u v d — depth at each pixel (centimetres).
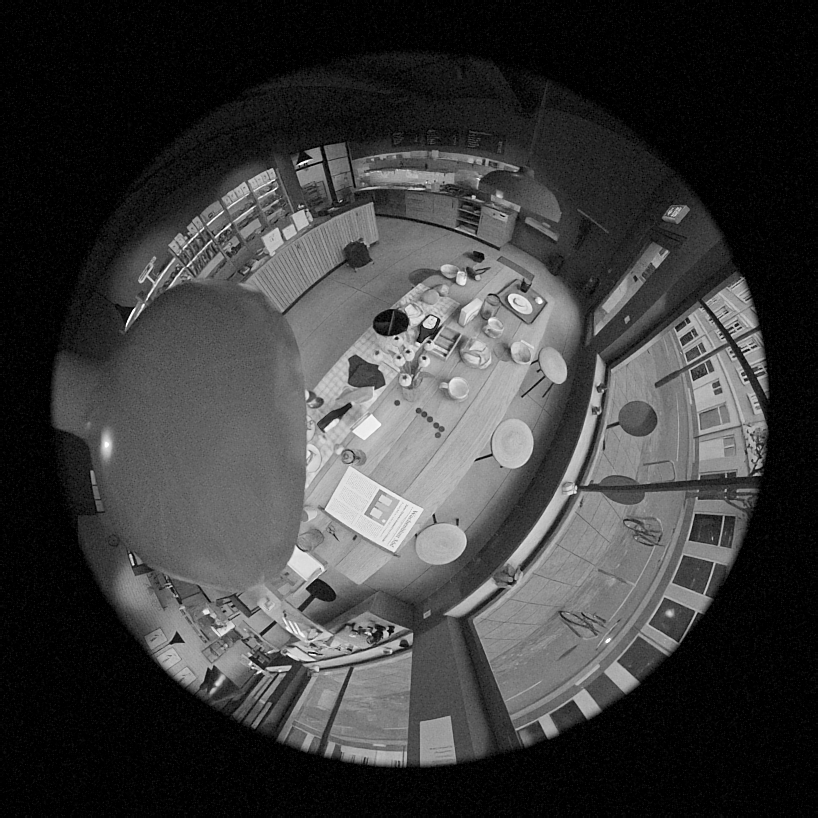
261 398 9.4
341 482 89.5
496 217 169.4
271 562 8.2
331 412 90.3
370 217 181.7
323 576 135.3
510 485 155.3
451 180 159.8
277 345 11.6
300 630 54.2
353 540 81.2
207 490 5.1
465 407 97.3
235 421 7.6
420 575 136.9
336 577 135.7
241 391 8.2
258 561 6.9
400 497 87.5
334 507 86.2
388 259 229.3
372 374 100.5
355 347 107.4
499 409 96.4
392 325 95.2
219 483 6.0
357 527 83.5
